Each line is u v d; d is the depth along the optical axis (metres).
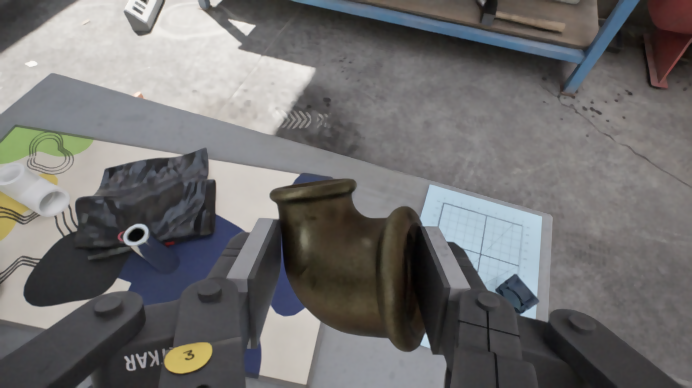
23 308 0.346
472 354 0.061
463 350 0.062
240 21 1.617
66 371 0.059
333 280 0.109
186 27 1.584
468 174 1.187
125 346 0.071
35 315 0.342
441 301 0.091
